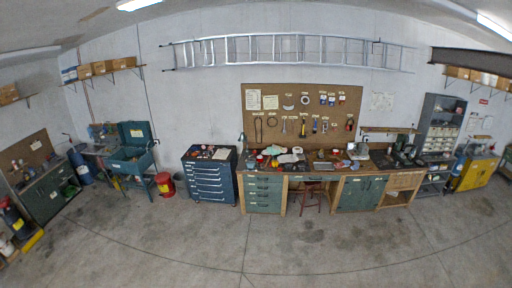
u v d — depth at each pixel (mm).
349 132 2582
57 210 2236
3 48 823
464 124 2256
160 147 3122
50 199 2122
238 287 1676
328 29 2073
